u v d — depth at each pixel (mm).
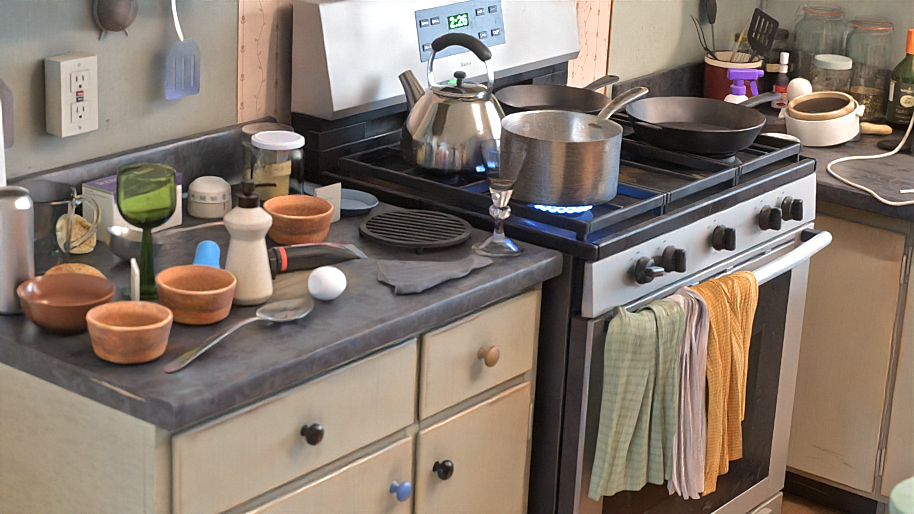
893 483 3934
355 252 2789
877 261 3841
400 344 2652
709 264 3186
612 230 3004
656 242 3035
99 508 2397
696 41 4355
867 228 3838
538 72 3676
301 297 2647
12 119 2728
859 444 3964
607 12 4022
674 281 3099
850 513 4100
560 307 2948
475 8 3458
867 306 3879
